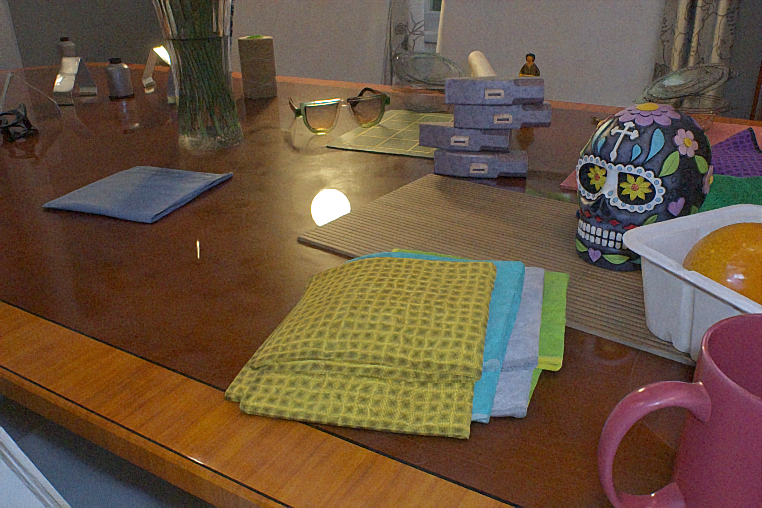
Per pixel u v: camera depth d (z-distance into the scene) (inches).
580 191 22.28
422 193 28.78
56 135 40.32
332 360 16.14
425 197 28.32
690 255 17.35
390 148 35.45
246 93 48.89
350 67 62.37
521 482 13.35
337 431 14.91
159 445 14.59
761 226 16.63
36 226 26.68
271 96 49.10
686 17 75.68
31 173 33.30
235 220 26.74
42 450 29.87
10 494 11.10
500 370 16.01
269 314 19.78
